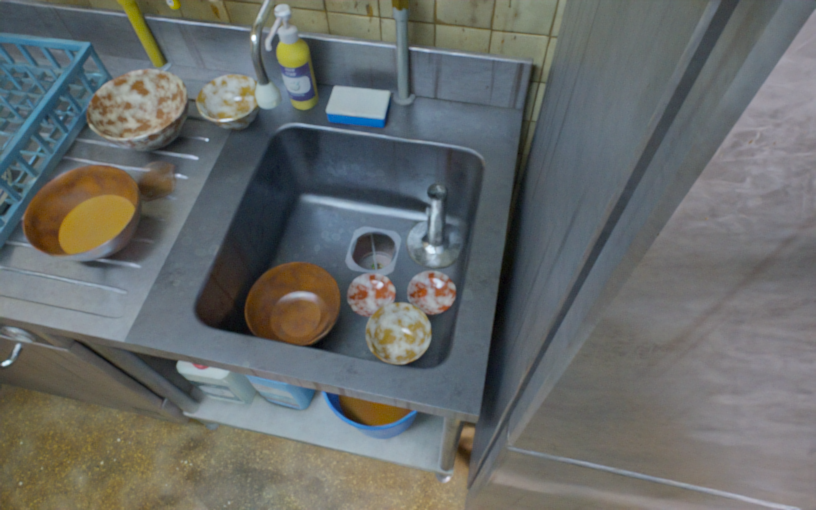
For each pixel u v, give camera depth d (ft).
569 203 1.500
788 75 0.528
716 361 1.087
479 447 3.573
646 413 1.435
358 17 3.172
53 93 3.142
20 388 5.267
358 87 3.492
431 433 4.410
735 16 0.590
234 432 4.983
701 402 1.287
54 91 3.148
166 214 3.058
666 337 1.046
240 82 3.342
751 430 1.373
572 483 2.418
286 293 3.483
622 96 1.058
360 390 2.482
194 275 2.824
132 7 3.271
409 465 4.296
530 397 1.661
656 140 0.854
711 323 0.964
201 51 3.520
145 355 3.941
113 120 3.274
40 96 3.521
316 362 2.558
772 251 0.759
